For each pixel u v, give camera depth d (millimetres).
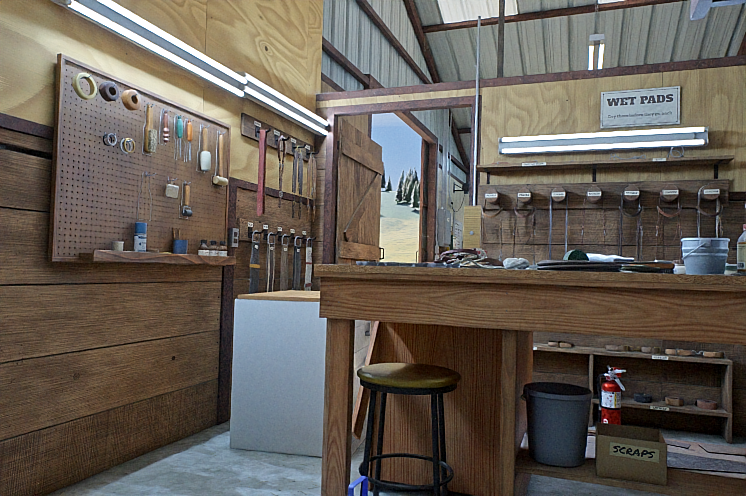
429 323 1854
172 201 2884
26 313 2177
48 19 2247
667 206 3560
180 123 2887
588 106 3767
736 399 3414
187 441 3002
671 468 1913
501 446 1781
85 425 2445
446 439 2312
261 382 2887
